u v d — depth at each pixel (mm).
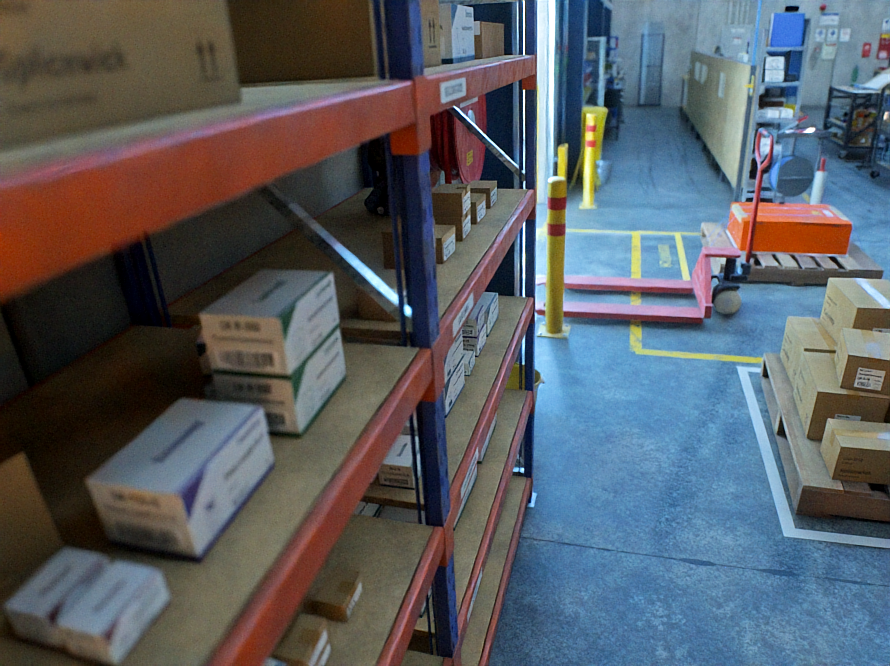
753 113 6373
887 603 2028
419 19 850
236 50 982
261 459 718
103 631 490
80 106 436
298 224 1004
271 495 701
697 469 2744
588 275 5013
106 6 447
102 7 444
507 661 1936
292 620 904
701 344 3830
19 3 382
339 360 910
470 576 1561
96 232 350
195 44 543
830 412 2568
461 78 1079
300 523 661
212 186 449
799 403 2826
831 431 2446
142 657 513
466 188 1543
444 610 1288
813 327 3089
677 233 5934
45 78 407
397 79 852
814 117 13368
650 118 13987
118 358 1042
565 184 3649
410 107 842
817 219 4734
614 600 2128
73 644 505
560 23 7426
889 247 5323
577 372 3592
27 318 963
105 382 965
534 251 2138
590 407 3250
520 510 2368
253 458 701
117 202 364
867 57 14332
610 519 2492
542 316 4328
